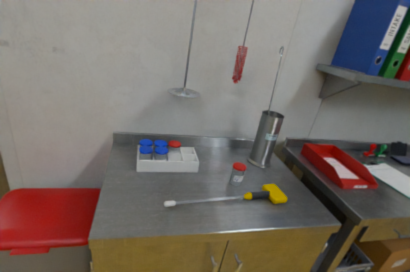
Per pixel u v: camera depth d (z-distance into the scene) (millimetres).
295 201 865
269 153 1039
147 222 666
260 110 1209
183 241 663
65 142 1074
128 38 930
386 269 1330
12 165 1072
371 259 1345
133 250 660
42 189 1052
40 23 847
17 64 892
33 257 855
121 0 866
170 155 943
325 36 1094
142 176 857
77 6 847
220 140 1155
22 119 988
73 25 871
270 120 969
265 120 982
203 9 937
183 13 929
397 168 1234
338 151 1204
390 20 873
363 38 980
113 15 883
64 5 837
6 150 1035
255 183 932
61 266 909
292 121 1282
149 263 699
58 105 993
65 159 1113
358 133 1426
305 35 1072
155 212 706
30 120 997
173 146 934
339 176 1038
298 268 891
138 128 1117
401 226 938
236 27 995
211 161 1033
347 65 1053
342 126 1373
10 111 964
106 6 865
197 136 1127
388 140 1510
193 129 1180
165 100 1080
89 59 936
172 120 1134
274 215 777
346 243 898
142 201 740
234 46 1030
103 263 659
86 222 926
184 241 663
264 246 779
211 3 932
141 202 735
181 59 1010
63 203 993
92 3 852
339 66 1096
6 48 860
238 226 708
